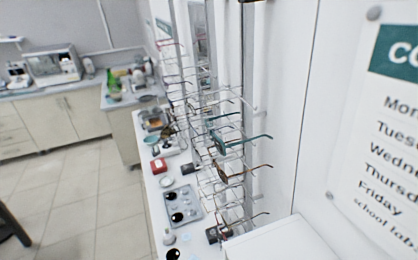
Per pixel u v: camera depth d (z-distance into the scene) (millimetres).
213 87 765
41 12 3218
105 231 2242
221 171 588
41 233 2298
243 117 617
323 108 425
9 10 3128
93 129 3455
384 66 290
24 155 3460
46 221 2410
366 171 351
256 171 770
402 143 293
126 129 2657
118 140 2684
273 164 649
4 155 3216
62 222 2378
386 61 287
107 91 2849
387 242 353
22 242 2151
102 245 2122
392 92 289
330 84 398
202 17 856
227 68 786
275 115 577
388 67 286
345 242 461
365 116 330
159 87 2829
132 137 2726
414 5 255
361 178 362
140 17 3352
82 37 3489
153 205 1342
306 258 492
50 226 2353
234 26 669
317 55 409
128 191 2654
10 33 3220
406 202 310
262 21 536
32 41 3320
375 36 292
